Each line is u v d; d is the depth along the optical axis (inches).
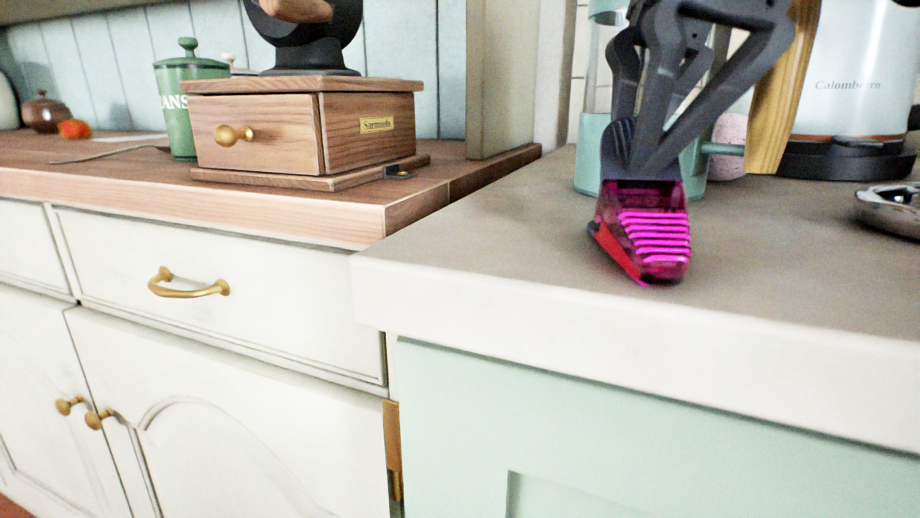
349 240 13.77
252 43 36.10
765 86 10.46
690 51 9.41
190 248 20.05
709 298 6.86
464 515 11.08
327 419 18.39
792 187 14.97
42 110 41.06
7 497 45.93
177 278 21.20
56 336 26.77
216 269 19.74
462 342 8.34
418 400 10.47
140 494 29.10
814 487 7.34
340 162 15.49
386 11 30.60
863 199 10.34
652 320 6.73
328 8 13.77
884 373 5.69
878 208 9.85
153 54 41.15
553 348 7.58
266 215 14.92
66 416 30.32
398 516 19.57
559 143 29.70
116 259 22.92
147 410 24.87
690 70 9.33
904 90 15.33
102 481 31.18
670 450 8.21
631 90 9.51
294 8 12.42
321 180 14.65
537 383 8.96
